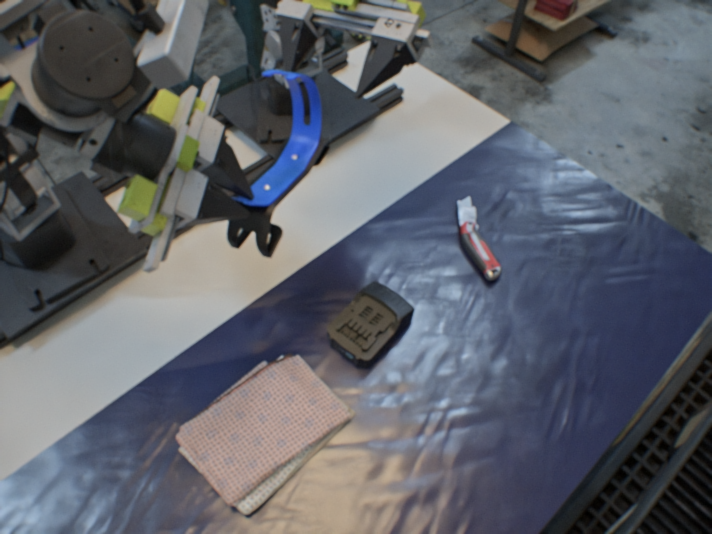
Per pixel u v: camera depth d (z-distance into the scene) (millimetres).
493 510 623
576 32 2617
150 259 444
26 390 694
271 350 738
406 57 540
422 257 834
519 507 625
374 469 649
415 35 531
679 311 786
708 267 835
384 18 536
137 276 804
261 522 610
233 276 808
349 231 861
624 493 1285
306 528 608
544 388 713
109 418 676
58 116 364
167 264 818
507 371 727
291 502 624
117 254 782
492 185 925
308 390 682
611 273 824
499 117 1032
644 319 777
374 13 541
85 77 332
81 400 689
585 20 2643
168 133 447
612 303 792
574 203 906
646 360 739
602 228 876
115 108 349
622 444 1361
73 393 695
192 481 635
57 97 341
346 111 976
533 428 681
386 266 823
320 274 812
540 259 836
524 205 901
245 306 777
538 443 670
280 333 753
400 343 748
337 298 788
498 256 838
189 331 753
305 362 729
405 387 711
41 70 322
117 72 345
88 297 781
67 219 806
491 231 867
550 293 800
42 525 598
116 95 346
